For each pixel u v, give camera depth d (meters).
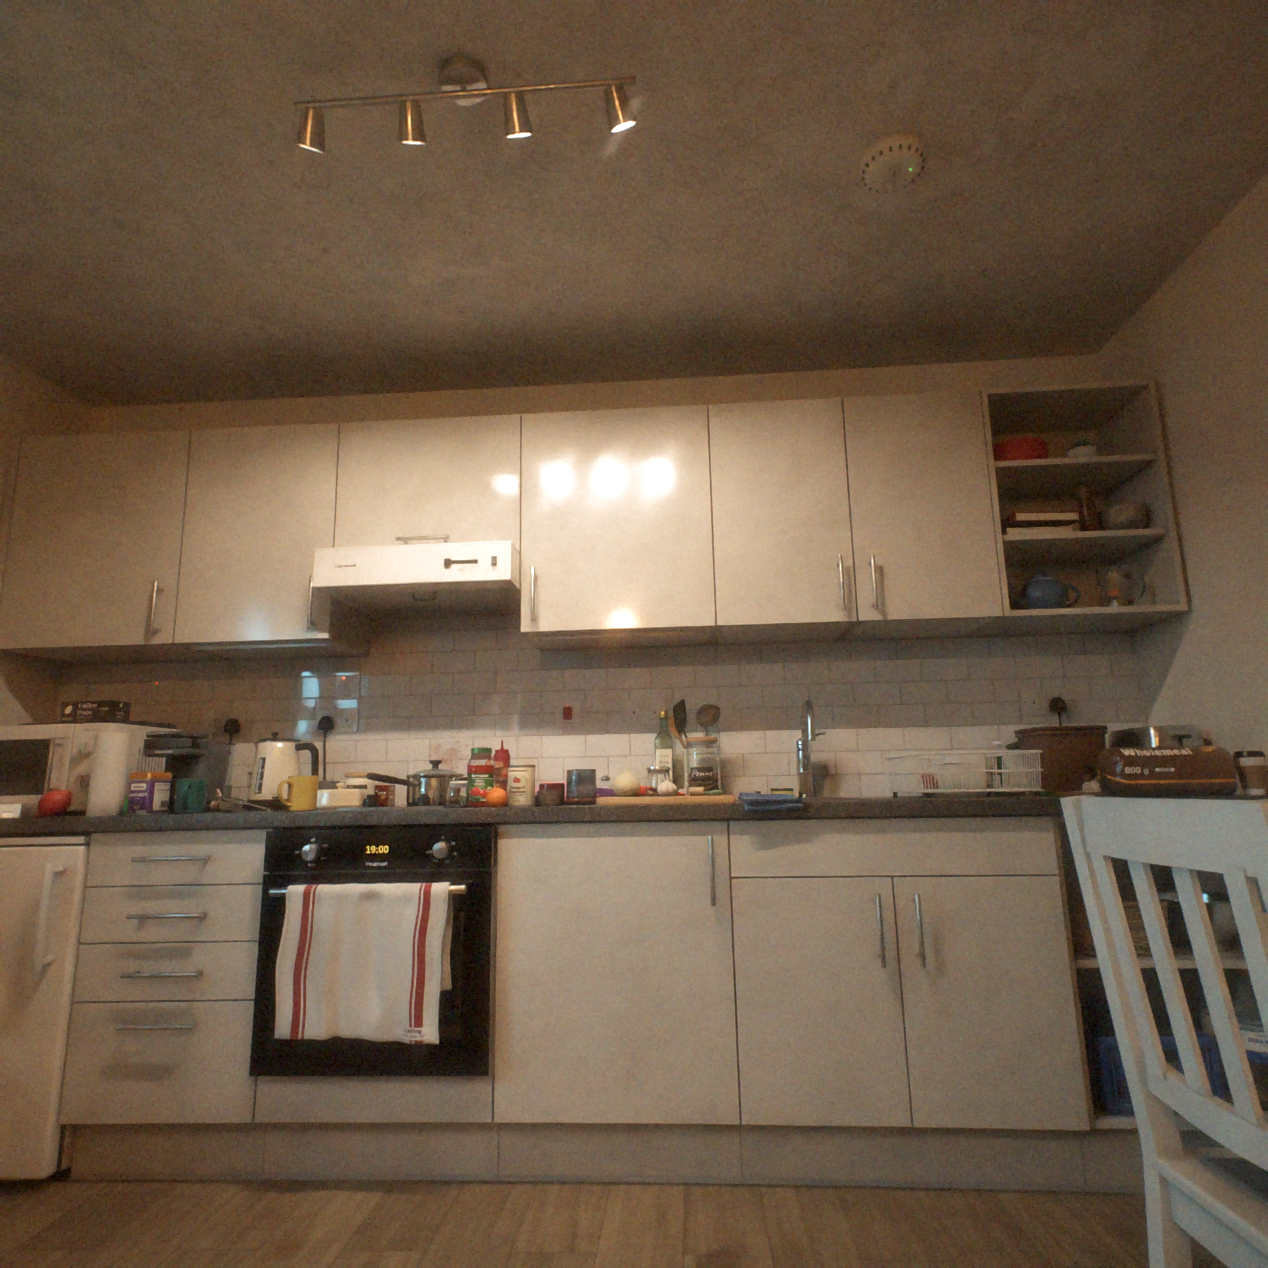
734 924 2.023
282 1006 1.964
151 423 3.070
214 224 2.125
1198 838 0.902
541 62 1.672
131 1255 1.737
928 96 1.775
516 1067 1.998
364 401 3.024
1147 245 2.284
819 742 2.669
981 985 1.957
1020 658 2.672
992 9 1.584
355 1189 1.989
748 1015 1.982
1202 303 2.281
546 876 2.077
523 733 2.745
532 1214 1.852
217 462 2.654
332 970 1.967
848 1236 1.740
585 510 2.533
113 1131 2.102
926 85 1.747
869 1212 1.835
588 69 1.690
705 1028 1.984
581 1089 1.979
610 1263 1.657
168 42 1.621
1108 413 2.663
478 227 2.148
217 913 2.120
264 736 2.808
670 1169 1.992
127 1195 1.997
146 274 2.323
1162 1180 1.075
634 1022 1.998
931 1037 1.944
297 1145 2.064
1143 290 2.491
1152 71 1.732
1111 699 2.628
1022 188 2.053
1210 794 2.018
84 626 2.582
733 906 2.030
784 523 2.479
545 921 2.057
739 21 1.594
